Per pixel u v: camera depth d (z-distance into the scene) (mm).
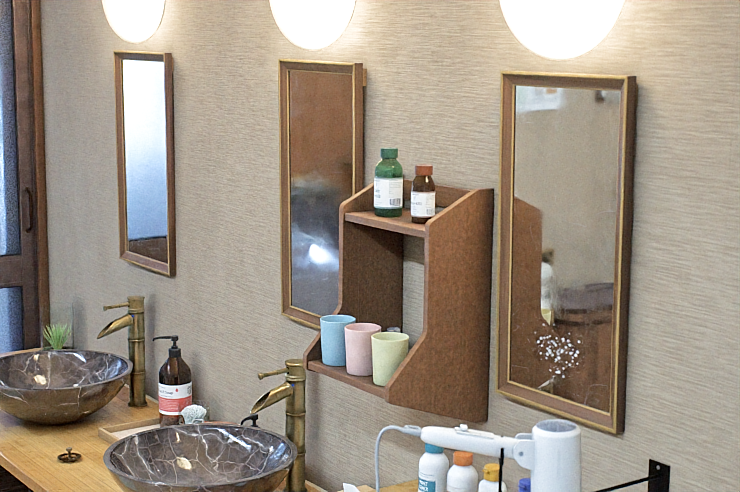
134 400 3620
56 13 4016
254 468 2920
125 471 2824
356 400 2836
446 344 2382
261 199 3095
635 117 2098
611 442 2207
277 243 3052
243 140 3140
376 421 2780
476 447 1960
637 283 2126
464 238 2370
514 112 2308
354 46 2724
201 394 3440
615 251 2138
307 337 2979
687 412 2063
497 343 2390
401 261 2644
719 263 1984
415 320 2633
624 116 2077
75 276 4078
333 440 2927
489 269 2417
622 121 2089
